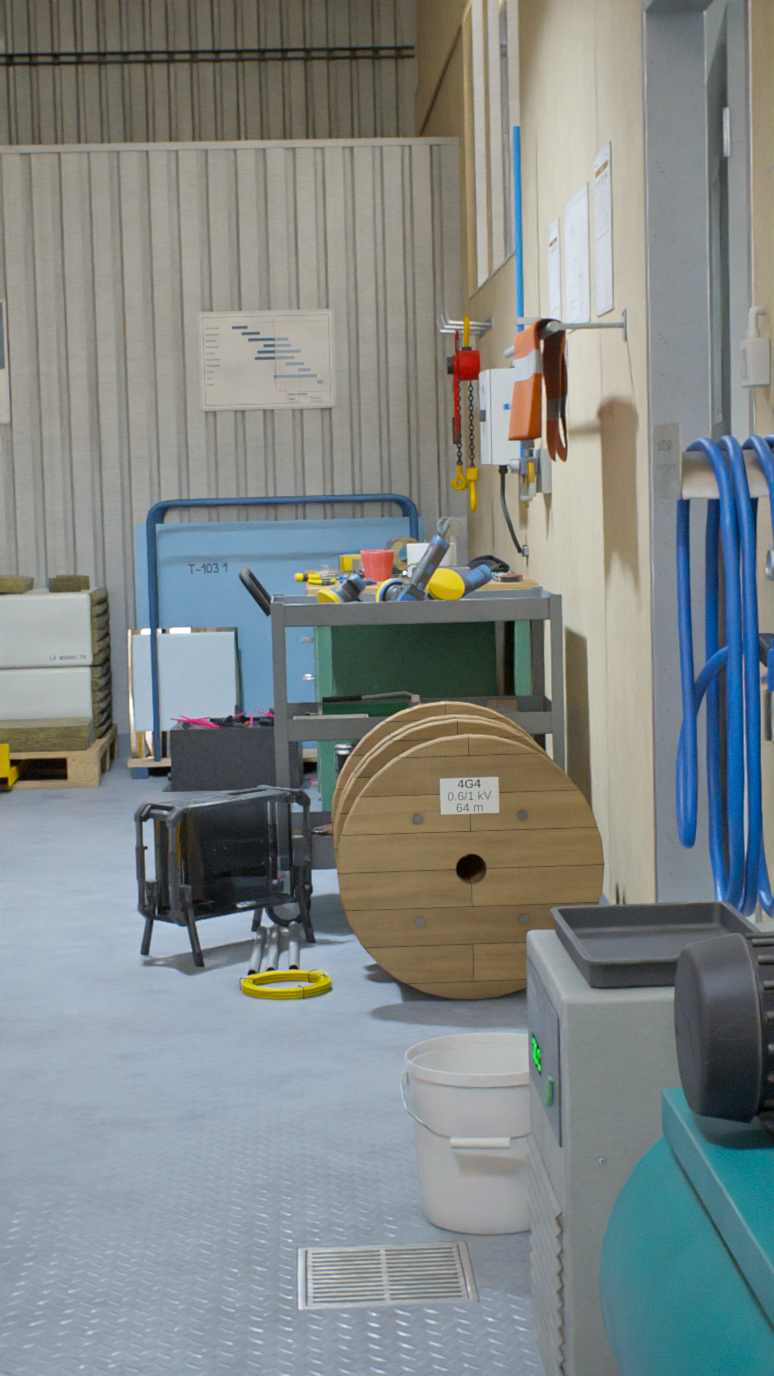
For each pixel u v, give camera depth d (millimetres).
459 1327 3112
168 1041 4759
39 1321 3176
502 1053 3691
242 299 9684
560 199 6142
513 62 7812
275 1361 3008
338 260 9687
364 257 9691
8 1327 3156
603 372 5400
